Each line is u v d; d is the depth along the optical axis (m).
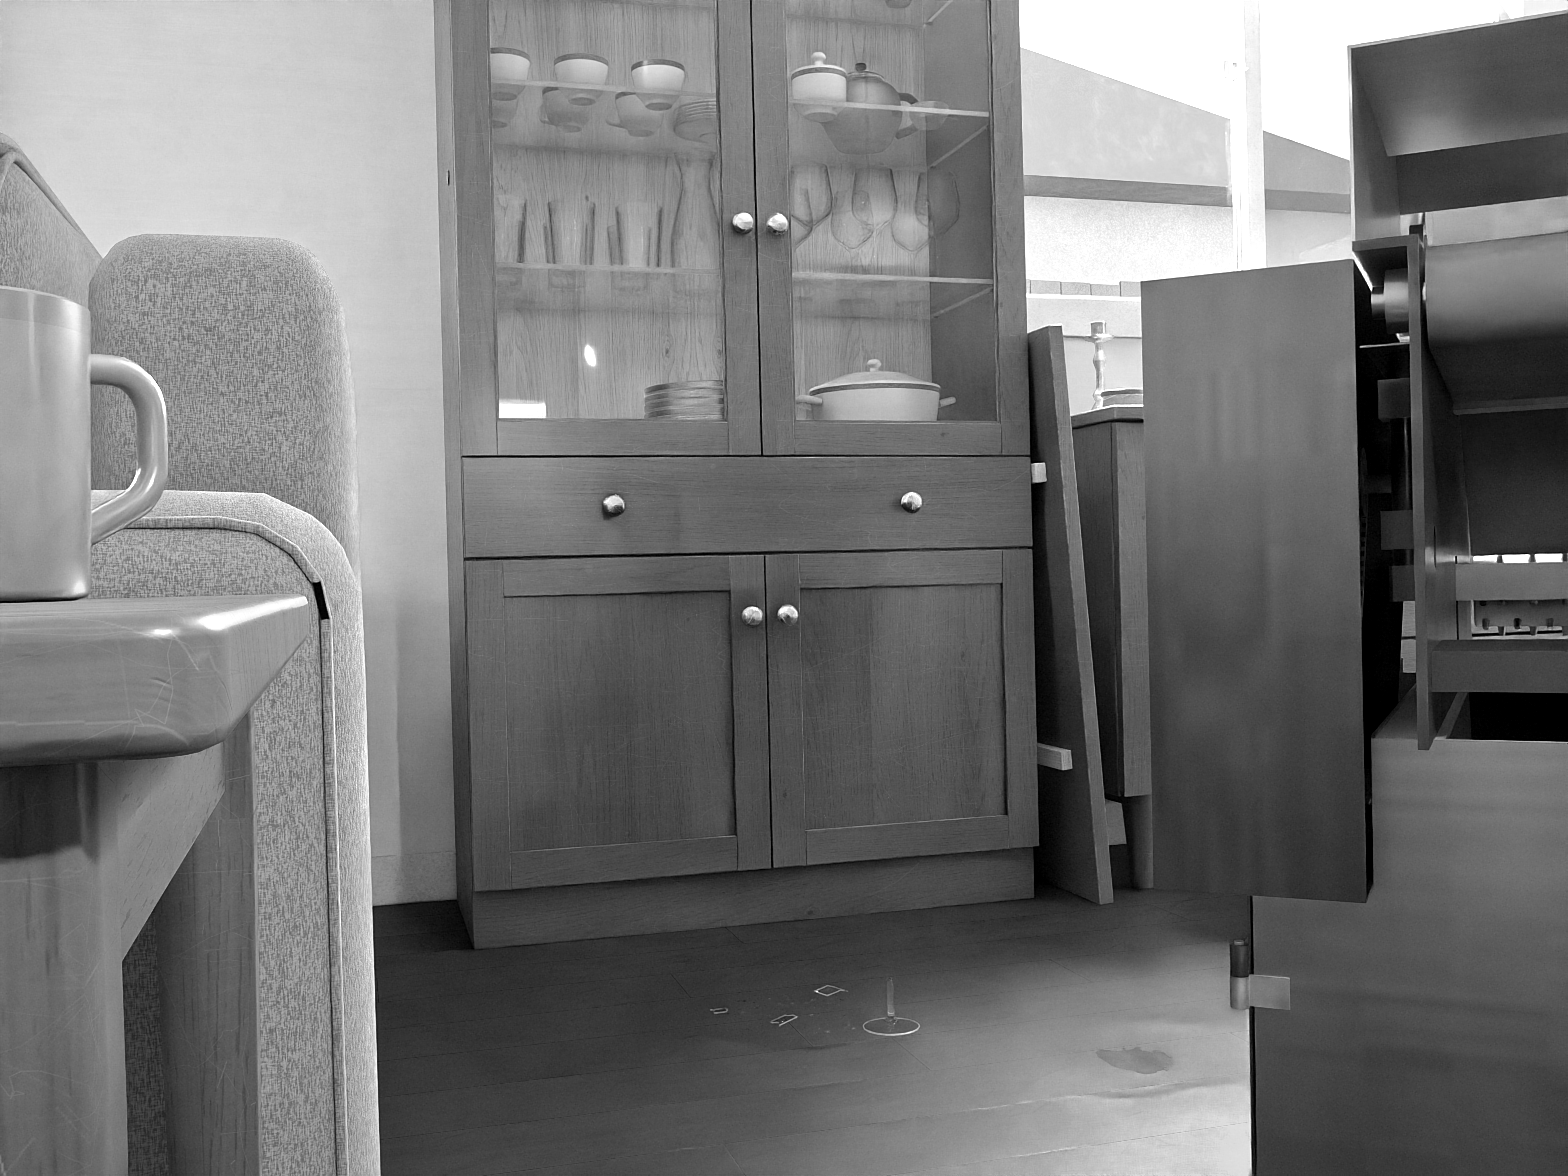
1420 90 0.944
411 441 2.592
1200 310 0.911
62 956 0.213
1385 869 0.916
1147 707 2.483
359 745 0.704
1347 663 0.878
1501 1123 0.890
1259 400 0.897
